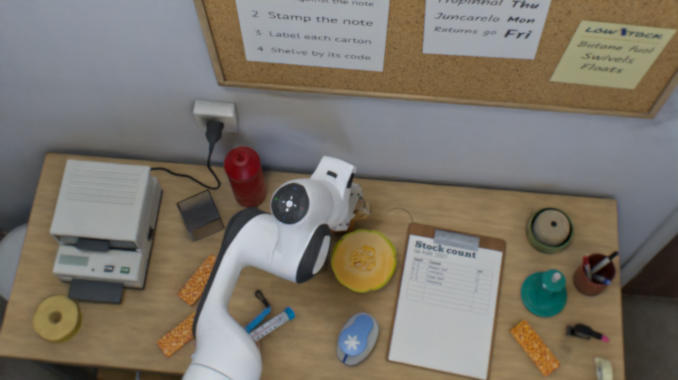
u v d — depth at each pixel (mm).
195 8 1516
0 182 2494
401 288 2028
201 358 1432
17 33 1705
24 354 1994
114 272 1979
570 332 1957
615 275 1934
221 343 1441
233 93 1843
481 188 2132
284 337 1992
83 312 2031
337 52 1610
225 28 1576
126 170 2006
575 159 1966
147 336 2003
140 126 2045
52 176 2179
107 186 1991
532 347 1952
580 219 2090
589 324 1984
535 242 2031
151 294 2044
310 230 1544
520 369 1946
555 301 1994
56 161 2196
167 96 1888
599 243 2063
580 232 2076
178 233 2105
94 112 2000
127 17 1610
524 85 1653
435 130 1905
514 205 2110
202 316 1497
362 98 1804
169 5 1558
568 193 2146
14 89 1934
